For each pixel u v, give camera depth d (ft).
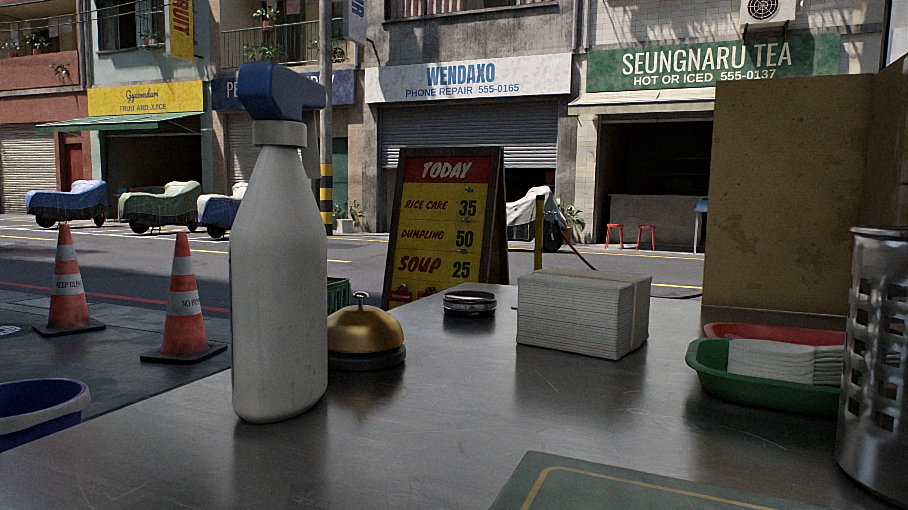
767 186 2.583
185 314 10.275
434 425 1.251
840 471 1.075
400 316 2.343
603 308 1.764
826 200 2.507
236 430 1.204
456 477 1.024
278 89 1.202
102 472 1.016
